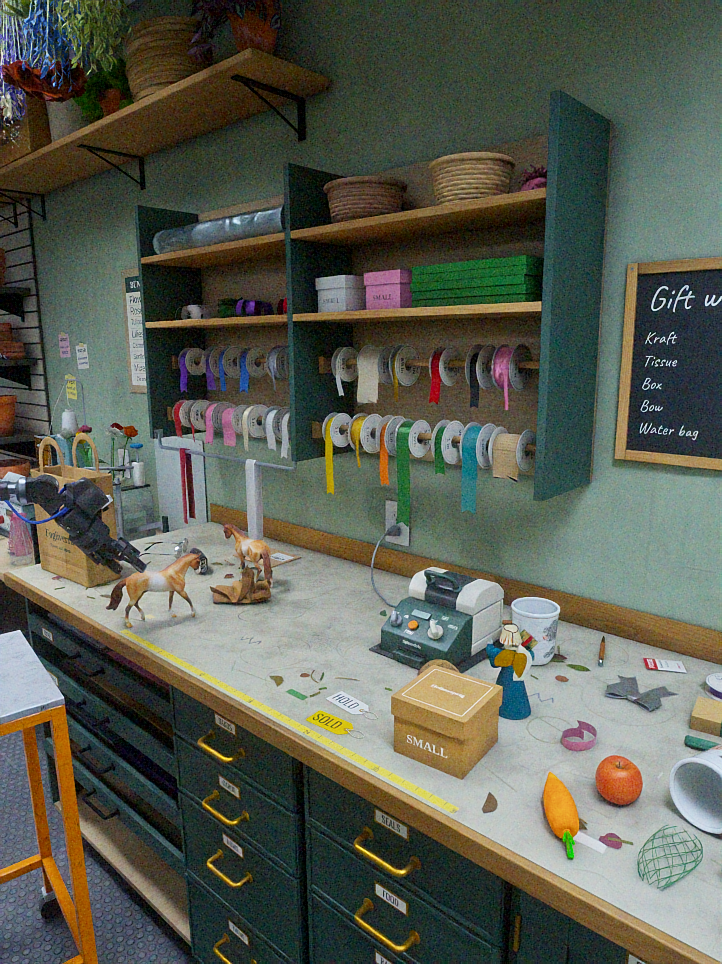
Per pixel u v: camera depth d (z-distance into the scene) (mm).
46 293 3106
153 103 1869
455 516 1733
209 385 2102
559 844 864
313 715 1176
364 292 1668
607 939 800
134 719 1732
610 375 1404
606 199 1337
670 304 1293
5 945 1717
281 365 1867
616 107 1307
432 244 1631
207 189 2195
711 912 752
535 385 1508
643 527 1408
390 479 1862
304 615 1613
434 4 1535
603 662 1358
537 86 1406
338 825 1117
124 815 1753
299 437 1749
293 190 1624
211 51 1919
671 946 711
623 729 1121
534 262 1273
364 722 1154
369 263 1771
